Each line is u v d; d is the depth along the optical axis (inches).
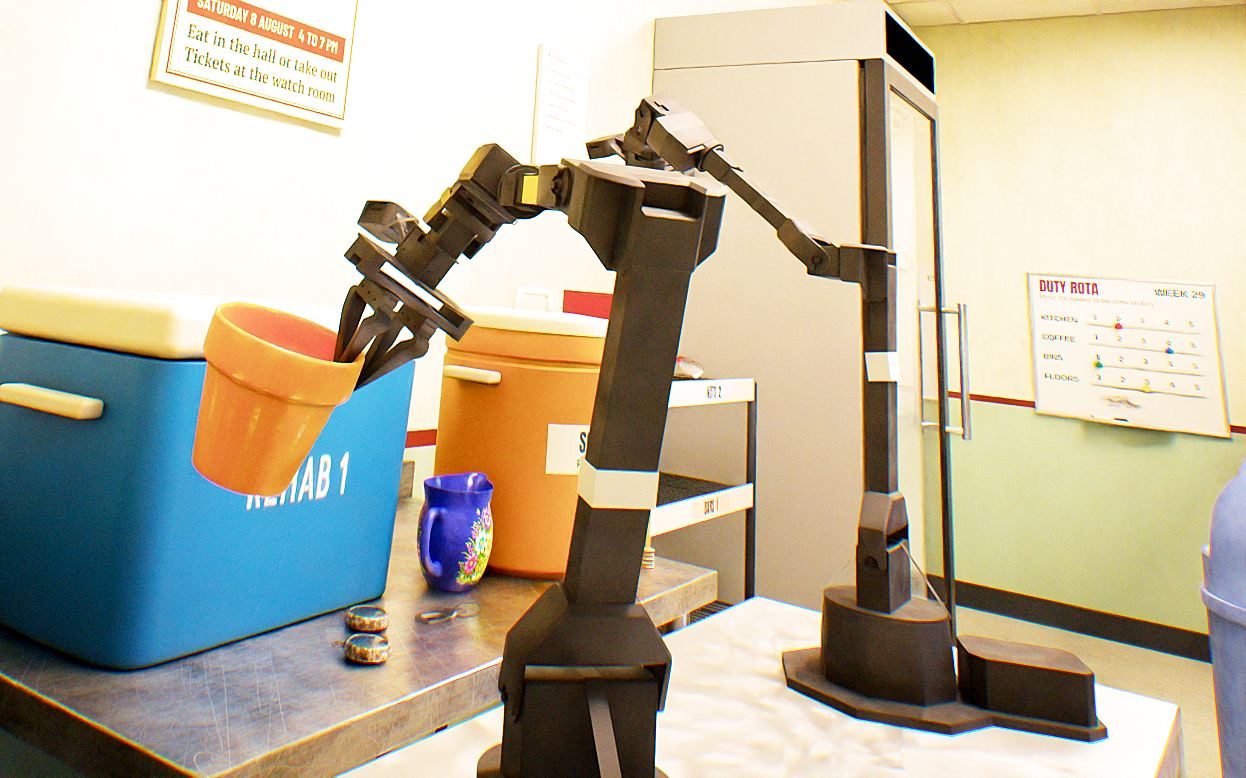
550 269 93.50
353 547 48.29
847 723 38.71
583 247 98.65
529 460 56.94
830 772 34.36
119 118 57.92
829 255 46.80
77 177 55.47
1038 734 39.35
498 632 46.47
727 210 104.89
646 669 26.05
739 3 137.59
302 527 45.57
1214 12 186.98
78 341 43.27
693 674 42.43
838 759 35.44
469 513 52.45
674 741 35.69
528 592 53.16
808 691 41.15
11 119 52.70
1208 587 76.37
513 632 25.09
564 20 99.36
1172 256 180.99
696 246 25.08
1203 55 186.21
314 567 46.08
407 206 77.80
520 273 89.47
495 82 88.83
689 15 113.20
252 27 65.66
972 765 35.95
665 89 112.45
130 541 39.04
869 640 41.23
